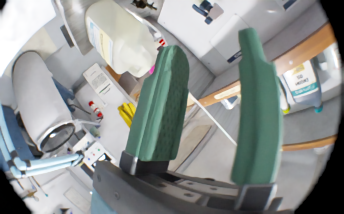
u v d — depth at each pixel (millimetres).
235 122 492
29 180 447
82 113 1961
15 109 769
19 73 518
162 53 76
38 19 183
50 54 1008
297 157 252
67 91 1599
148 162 58
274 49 189
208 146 1102
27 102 508
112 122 2075
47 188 648
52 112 638
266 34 248
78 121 1041
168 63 72
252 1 213
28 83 555
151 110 62
